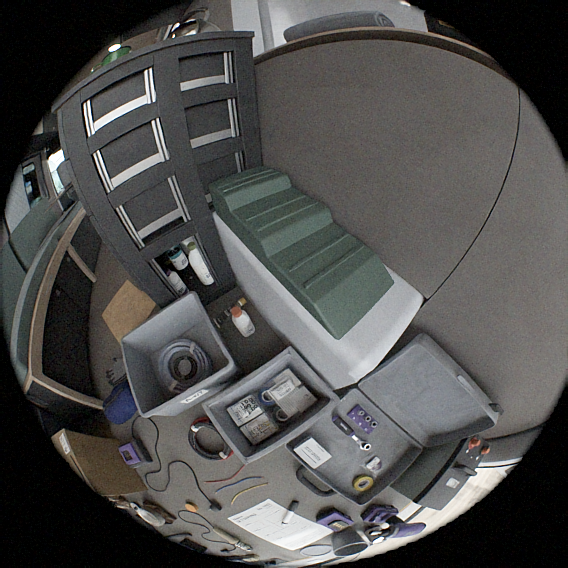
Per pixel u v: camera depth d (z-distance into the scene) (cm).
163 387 47.7
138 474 18.0
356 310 28.2
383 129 19.9
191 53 13.4
